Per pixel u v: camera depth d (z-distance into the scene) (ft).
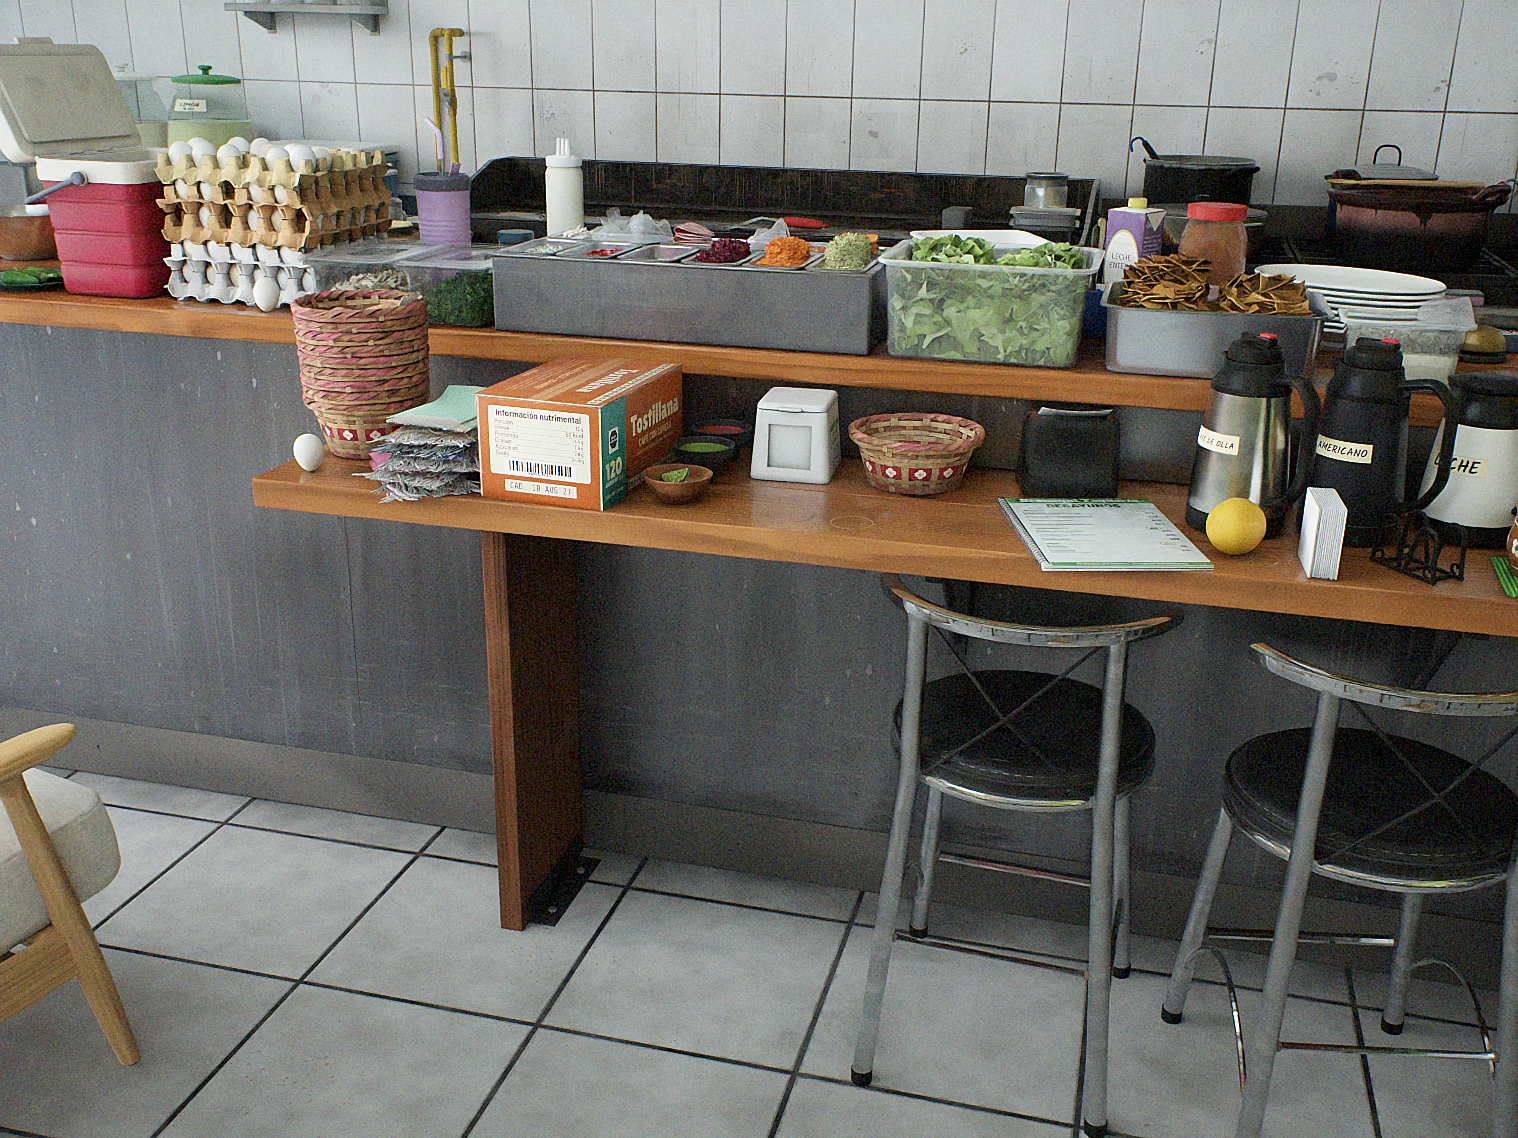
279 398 8.469
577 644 8.473
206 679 9.255
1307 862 5.877
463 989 7.619
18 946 7.924
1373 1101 6.942
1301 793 5.812
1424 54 12.867
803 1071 7.060
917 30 13.856
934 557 6.413
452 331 7.958
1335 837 5.899
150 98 16.095
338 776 9.228
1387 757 6.485
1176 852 7.955
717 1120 6.734
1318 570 6.064
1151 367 7.143
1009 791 6.368
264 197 8.270
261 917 8.208
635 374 7.233
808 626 8.084
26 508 9.181
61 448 8.967
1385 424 6.300
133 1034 7.249
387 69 15.303
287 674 9.084
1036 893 8.243
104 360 8.688
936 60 13.898
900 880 6.707
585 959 7.880
